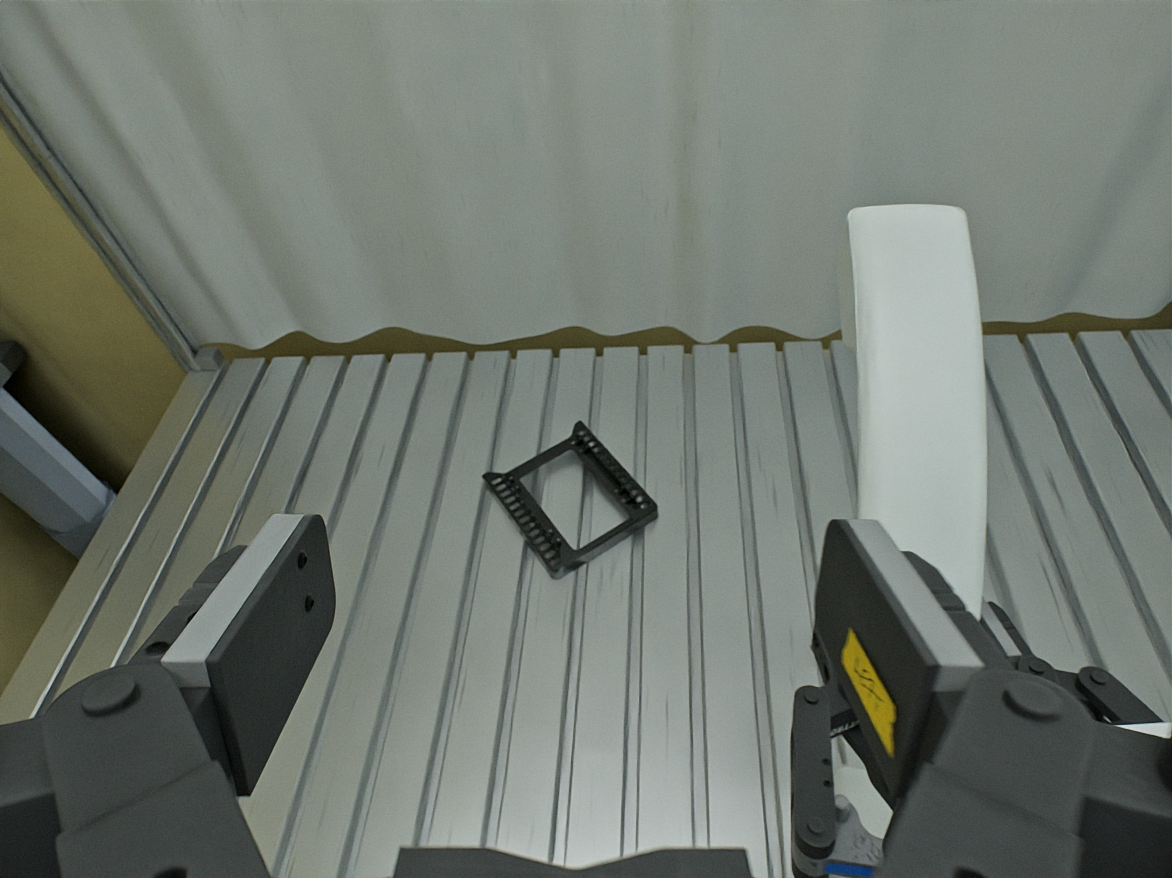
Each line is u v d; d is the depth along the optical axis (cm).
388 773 49.3
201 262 70.1
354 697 52.9
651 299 71.3
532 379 71.3
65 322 92.4
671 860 6.5
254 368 76.6
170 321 72.6
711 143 56.6
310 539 11.5
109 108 58.9
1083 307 68.8
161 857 5.8
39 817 7.5
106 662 56.8
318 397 72.9
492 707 51.3
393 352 93.4
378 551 60.6
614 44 52.7
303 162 63.5
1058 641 50.2
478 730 50.4
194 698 8.6
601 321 73.0
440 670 53.5
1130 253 63.7
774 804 46.8
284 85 58.7
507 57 55.0
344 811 48.1
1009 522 56.2
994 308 68.7
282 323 78.6
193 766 7.1
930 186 60.8
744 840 44.6
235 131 60.0
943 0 49.8
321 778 49.5
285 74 58.1
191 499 66.2
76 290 88.2
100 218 64.5
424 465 65.9
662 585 55.9
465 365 74.2
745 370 69.1
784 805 45.6
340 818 47.8
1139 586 52.3
